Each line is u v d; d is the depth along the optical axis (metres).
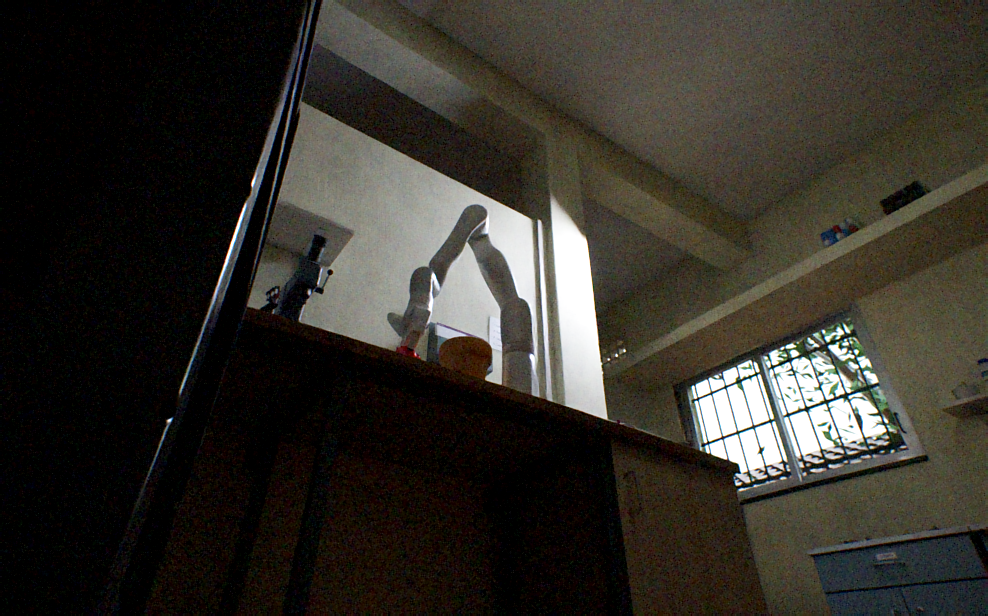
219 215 0.277
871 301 3.368
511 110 3.124
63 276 0.234
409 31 2.897
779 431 3.587
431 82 2.967
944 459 2.880
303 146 2.208
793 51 3.201
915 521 2.894
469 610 1.743
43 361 0.217
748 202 4.101
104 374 0.223
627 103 3.429
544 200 2.992
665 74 3.284
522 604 1.706
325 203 2.139
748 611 1.621
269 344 1.183
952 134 3.346
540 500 1.781
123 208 0.259
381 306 2.065
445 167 3.810
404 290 2.162
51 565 0.191
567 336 2.518
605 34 3.092
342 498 1.673
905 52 3.235
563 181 3.101
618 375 4.201
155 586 1.358
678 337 3.816
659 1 2.965
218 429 1.573
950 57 3.270
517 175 3.868
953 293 3.072
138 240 0.254
